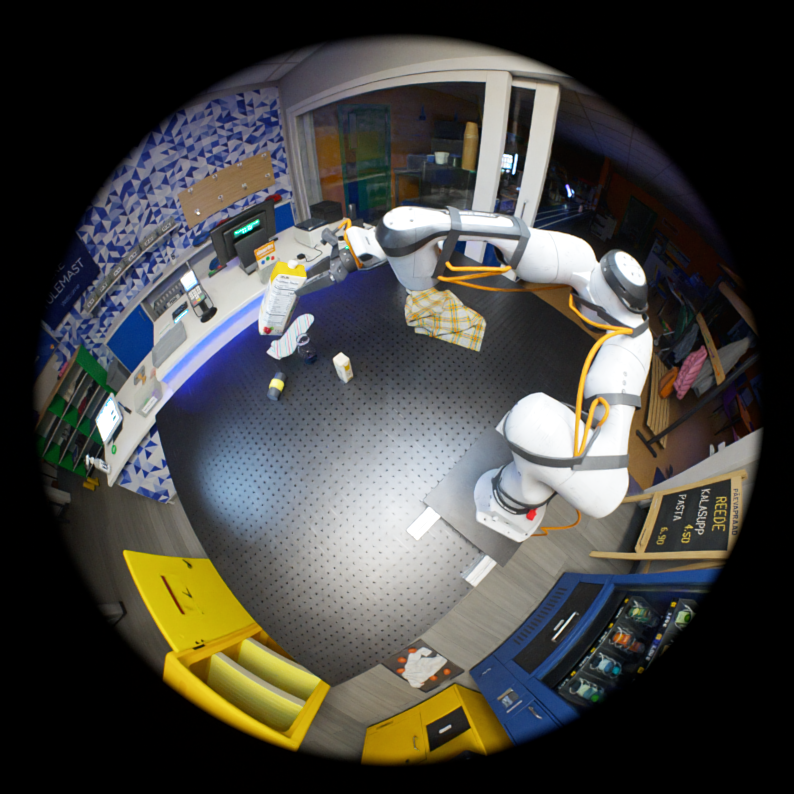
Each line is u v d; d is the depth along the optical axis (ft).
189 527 4.047
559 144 11.076
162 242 4.094
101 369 3.971
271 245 2.923
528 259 1.136
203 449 2.336
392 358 2.913
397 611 1.656
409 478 2.266
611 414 0.922
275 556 1.859
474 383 2.755
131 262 3.167
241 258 3.295
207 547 1.793
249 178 4.925
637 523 3.895
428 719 1.438
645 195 8.337
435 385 2.740
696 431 4.954
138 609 2.021
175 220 3.951
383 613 1.644
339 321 3.226
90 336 3.043
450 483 2.092
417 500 2.168
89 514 2.982
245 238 3.116
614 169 8.236
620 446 0.847
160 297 5.307
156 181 2.186
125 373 4.816
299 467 2.299
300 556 1.883
